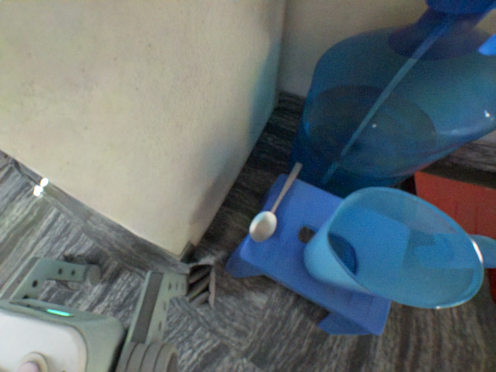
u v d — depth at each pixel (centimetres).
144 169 28.6
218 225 65.1
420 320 43.3
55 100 15.5
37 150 15.9
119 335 30.3
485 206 48.7
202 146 40.1
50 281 70.5
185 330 54.5
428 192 52.7
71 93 16.3
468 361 39.6
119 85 19.8
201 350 51.4
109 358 26.8
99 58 16.9
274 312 51.1
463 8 23.2
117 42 17.6
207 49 28.8
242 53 38.4
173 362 27.8
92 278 60.4
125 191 27.2
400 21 39.4
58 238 77.4
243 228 62.8
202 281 49.4
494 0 21.8
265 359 47.1
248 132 61.4
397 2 37.7
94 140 20.1
